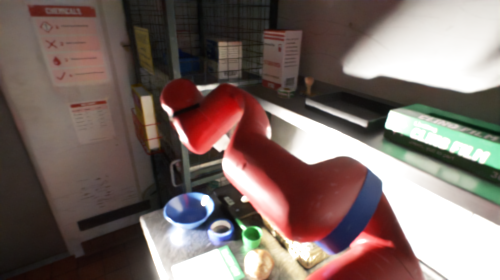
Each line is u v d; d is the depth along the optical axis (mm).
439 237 779
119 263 1969
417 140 593
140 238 2190
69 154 1696
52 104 1542
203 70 1379
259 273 858
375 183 305
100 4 1474
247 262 889
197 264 922
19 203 1751
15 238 1824
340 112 731
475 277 721
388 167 582
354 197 288
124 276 1874
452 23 637
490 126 551
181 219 1111
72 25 1446
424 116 598
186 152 1156
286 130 1291
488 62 597
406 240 298
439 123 561
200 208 1160
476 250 704
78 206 1859
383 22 776
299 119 798
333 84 983
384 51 793
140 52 1392
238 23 1434
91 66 1568
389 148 606
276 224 283
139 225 2176
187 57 1342
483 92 617
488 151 489
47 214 1873
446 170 523
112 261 1983
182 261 933
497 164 482
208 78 1213
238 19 1425
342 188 282
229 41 1157
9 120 1551
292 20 1088
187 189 1238
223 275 886
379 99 838
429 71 703
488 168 494
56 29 1417
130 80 1713
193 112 464
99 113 1693
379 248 304
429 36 684
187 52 1591
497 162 481
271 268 879
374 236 315
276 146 340
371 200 293
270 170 301
